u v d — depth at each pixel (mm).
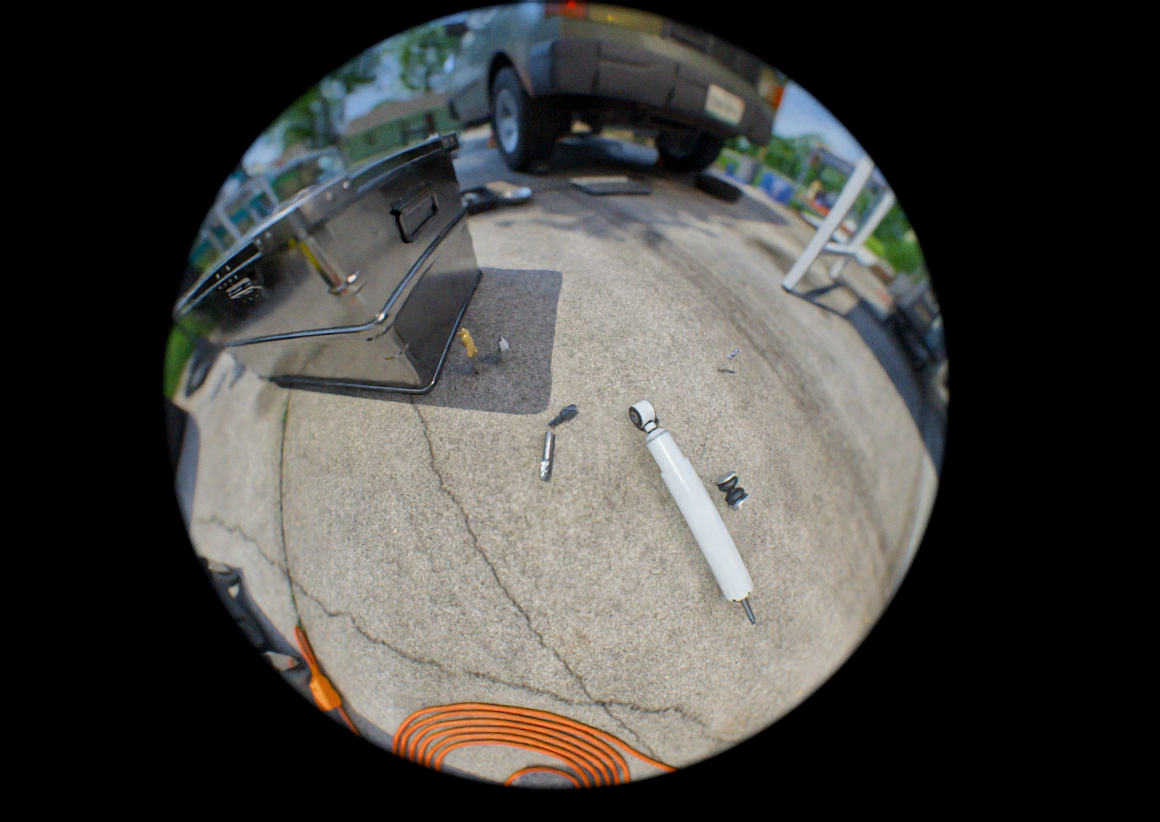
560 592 264
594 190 879
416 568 269
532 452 360
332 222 144
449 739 120
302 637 161
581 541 298
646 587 262
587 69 406
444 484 333
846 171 706
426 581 261
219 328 213
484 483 336
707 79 397
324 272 165
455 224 380
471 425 379
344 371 354
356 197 150
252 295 165
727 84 430
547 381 419
